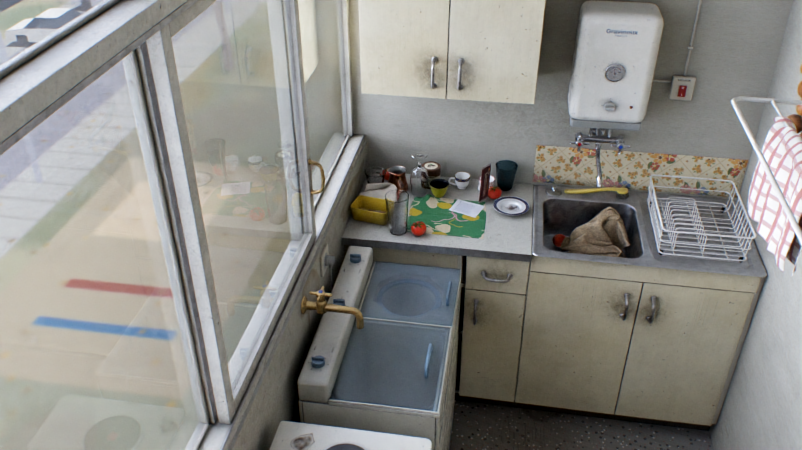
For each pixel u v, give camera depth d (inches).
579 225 120.12
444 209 115.30
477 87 103.24
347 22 110.90
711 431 121.24
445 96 104.70
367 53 103.07
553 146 117.89
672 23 105.09
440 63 102.20
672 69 108.59
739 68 107.01
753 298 105.10
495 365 118.66
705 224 112.63
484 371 119.73
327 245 99.33
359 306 100.04
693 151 114.92
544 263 106.60
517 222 112.35
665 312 107.93
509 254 105.87
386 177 121.92
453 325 97.80
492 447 119.38
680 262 104.58
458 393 126.72
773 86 106.29
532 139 117.95
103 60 42.89
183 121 54.73
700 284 104.42
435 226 111.24
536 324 112.86
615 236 116.43
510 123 117.05
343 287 99.69
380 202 113.76
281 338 82.87
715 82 108.64
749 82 107.86
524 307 112.31
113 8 47.22
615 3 102.43
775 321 97.86
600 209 118.20
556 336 113.50
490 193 117.04
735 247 107.50
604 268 105.47
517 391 120.94
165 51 51.03
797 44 98.19
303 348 93.03
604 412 120.40
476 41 99.76
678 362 112.51
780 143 73.29
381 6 99.21
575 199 118.13
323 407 87.01
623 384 116.57
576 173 119.84
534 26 97.50
